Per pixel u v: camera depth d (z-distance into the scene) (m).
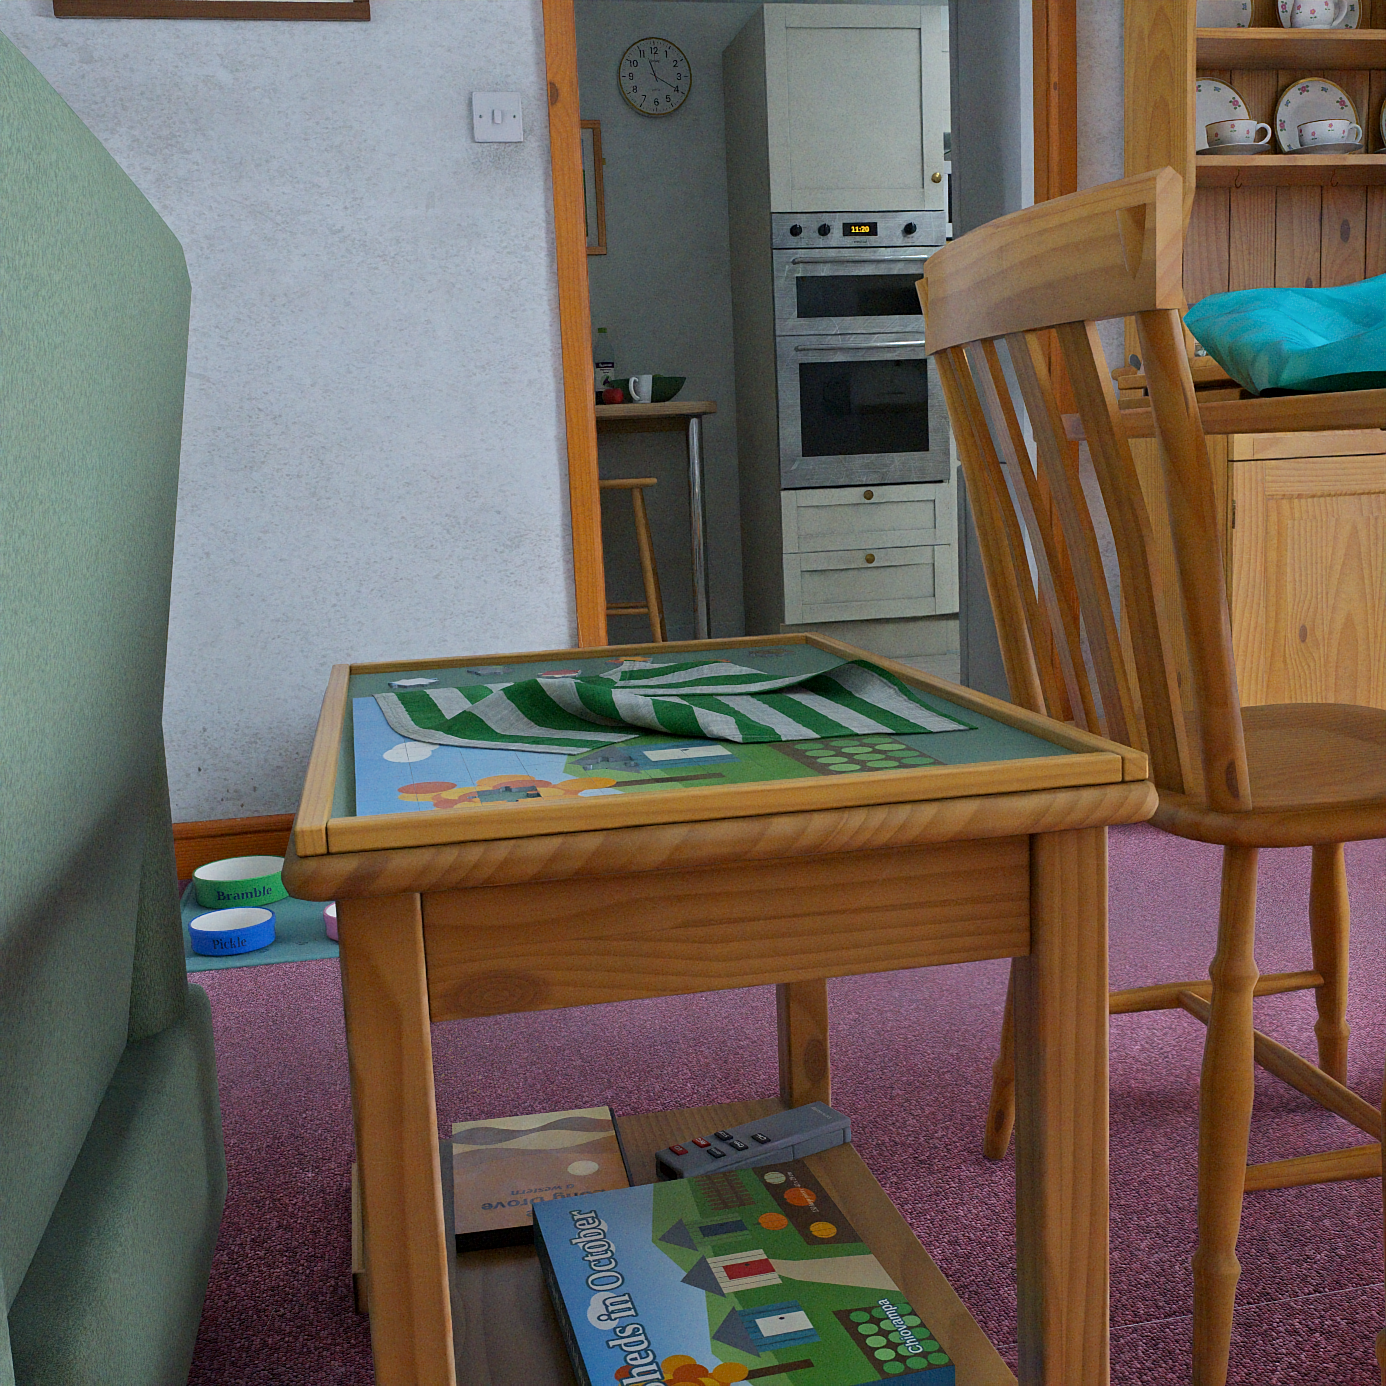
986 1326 1.272
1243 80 2.975
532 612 2.879
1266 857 2.632
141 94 2.620
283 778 2.831
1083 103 2.952
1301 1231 1.400
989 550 1.444
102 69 2.603
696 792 0.703
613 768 0.794
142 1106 1.059
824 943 0.748
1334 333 1.190
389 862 0.670
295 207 2.695
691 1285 0.957
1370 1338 1.231
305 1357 1.271
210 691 2.783
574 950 0.723
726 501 5.689
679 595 5.704
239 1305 1.355
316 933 2.436
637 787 0.746
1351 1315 1.264
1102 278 1.067
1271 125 2.999
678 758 0.813
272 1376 1.246
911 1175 1.541
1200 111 2.955
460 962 0.713
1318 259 3.059
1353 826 1.117
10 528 0.658
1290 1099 1.677
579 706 0.905
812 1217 1.035
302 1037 1.993
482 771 0.801
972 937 0.764
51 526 0.742
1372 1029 1.862
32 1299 0.812
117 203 0.855
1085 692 1.315
